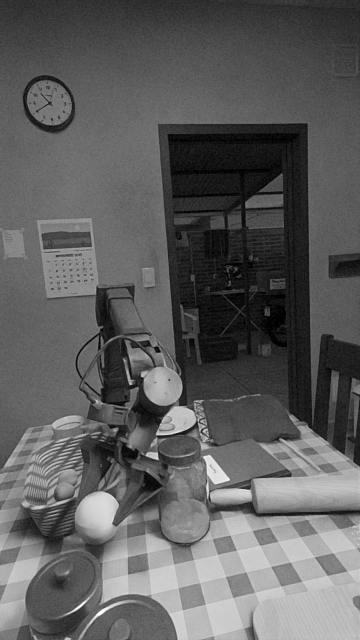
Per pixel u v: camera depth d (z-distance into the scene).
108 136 1.868
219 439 0.845
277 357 4.474
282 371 3.845
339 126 2.092
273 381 3.523
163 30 1.851
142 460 0.496
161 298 2.032
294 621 0.398
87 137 1.850
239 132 1.985
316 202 2.128
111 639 0.274
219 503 0.595
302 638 0.380
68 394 2.007
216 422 0.908
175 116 1.917
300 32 1.980
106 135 1.865
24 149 1.804
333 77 2.047
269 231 6.403
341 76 2.048
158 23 1.842
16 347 1.922
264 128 2.007
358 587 0.434
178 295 2.043
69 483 0.703
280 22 1.953
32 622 0.359
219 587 0.465
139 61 1.849
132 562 0.515
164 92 1.891
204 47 1.898
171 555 0.523
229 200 5.742
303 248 2.146
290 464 0.739
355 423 2.186
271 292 4.577
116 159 1.890
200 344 4.454
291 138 2.124
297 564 0.492
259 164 4.168
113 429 0.940
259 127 2.002
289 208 2.242
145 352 0.547
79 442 0.774
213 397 3.190
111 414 0.461
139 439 0.507
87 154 1.860
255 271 6.454
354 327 2.288
